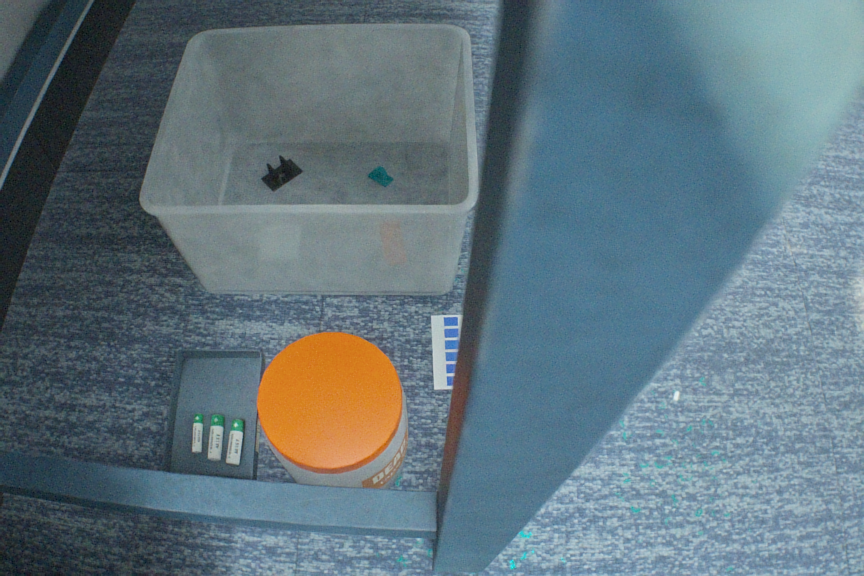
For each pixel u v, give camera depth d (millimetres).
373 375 586
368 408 571
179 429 707
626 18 76
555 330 150
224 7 1056
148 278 800
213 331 768
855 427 722
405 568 647
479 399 190
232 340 763
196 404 722
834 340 780
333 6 1055
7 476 464
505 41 114
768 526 667
